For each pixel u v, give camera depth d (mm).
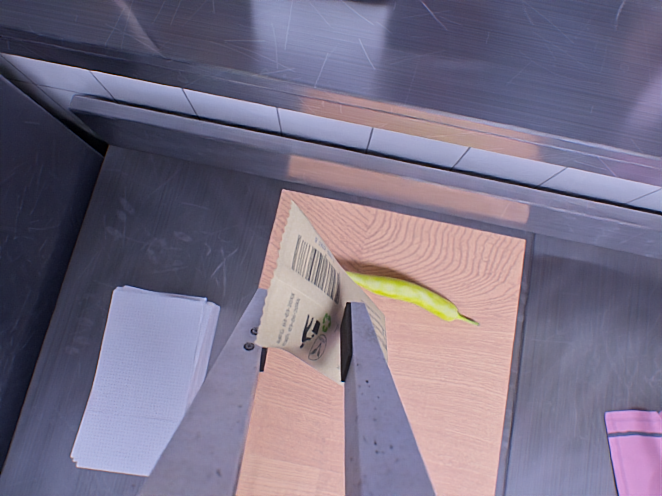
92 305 544
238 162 546
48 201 509
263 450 513
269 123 508
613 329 551
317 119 473
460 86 303
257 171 565
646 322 554
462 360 539
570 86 305
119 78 475
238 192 578
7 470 504
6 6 309
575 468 517
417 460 132
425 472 129
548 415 529
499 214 531
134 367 470
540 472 516
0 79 406
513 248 569
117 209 570
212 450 124
